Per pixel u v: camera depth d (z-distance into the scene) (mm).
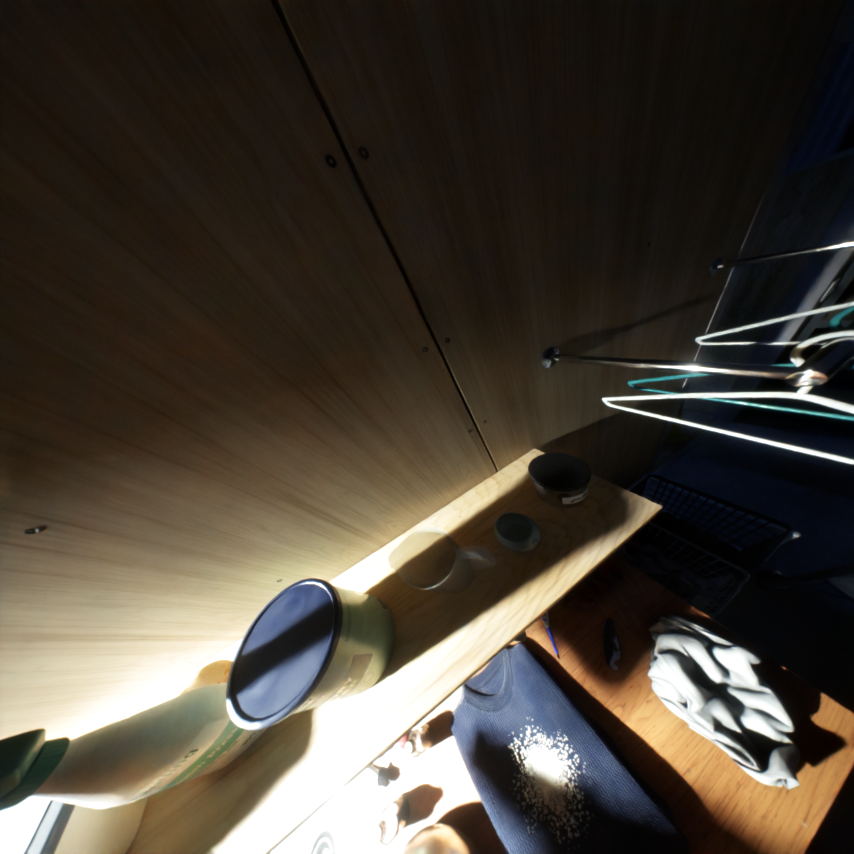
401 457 363
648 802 376
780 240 1138
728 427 1753
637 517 348
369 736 255
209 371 205
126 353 177
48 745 185
